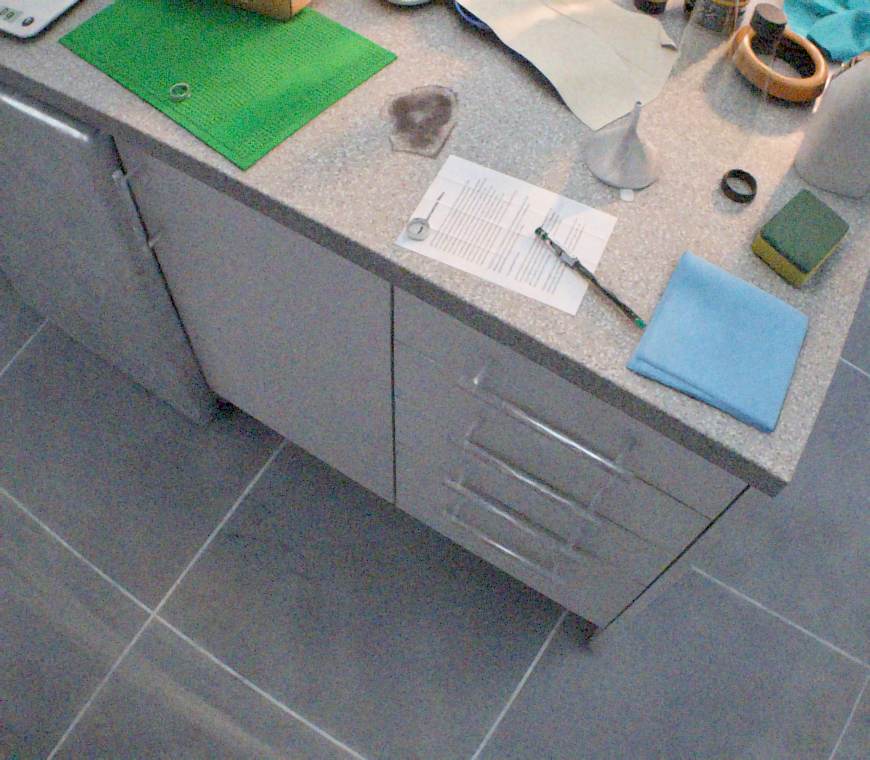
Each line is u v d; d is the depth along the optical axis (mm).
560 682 1465
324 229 817
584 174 853
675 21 985
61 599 1493
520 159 859
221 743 1391
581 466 951
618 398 759
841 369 1783
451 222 817
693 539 935
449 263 795
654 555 1026
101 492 1596
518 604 1531
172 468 1626
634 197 842
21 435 1643
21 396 1683
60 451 1631
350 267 891
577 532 1078
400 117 880
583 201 836
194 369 1466
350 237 806
